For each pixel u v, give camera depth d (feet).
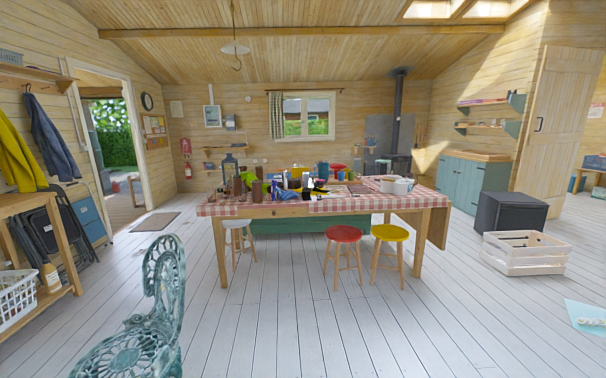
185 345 5.009
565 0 8.719
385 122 15.891
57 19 7.991
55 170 7.092
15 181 6.034
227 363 4.604
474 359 4.547
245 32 10.013
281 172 15.178
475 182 10.842
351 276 7.097
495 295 6.172
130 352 3.301
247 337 5.156
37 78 7.277
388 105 15.723
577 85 9.003
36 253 6.547
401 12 9.431
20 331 5.478
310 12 9.308
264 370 4.453
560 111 9.049
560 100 8.899
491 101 10.455
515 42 9.982
